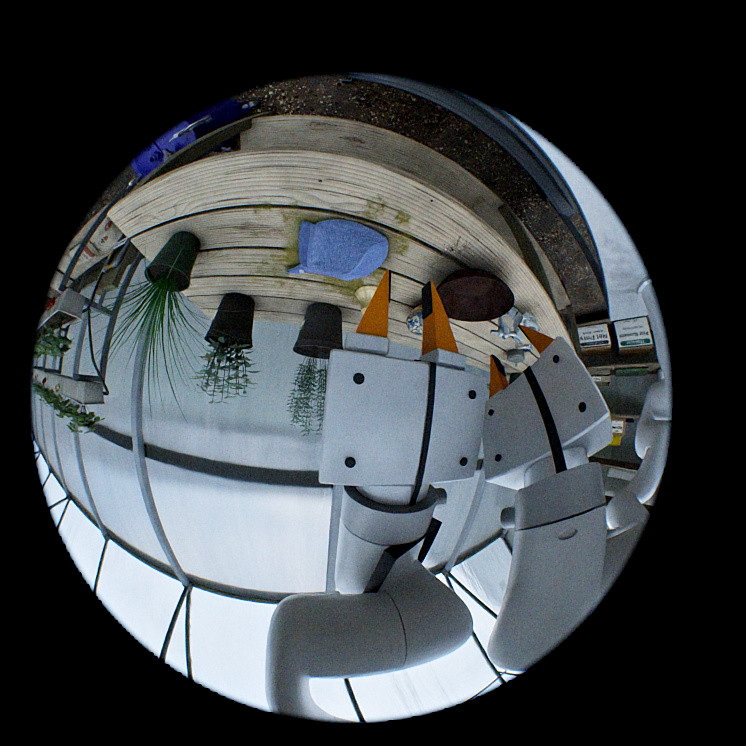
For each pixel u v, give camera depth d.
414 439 0.102
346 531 0.113
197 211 0.113
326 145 0.200
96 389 0.255
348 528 0.110
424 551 0.126
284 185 0.120
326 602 0.066
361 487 0.118
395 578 0.092
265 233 0.211
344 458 0.097
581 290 0.450
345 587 0.104
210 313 0.516
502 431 0.117
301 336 0.479
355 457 0.098
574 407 0.055
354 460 0.096
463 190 0.299
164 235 0.122
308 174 0.108
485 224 0.138
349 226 0.194
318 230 0.203
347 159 0.087
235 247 0.235
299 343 0.472
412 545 0.094
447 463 0.104
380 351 0.116
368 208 0.168
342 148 0.216
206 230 0.163
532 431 0.086
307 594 0.075
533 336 0.118
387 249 0.238
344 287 0.402
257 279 0.354
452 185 0.296
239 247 0.238
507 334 0.310
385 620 0.051
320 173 0.108
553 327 0.286
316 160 0.086
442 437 0.104
